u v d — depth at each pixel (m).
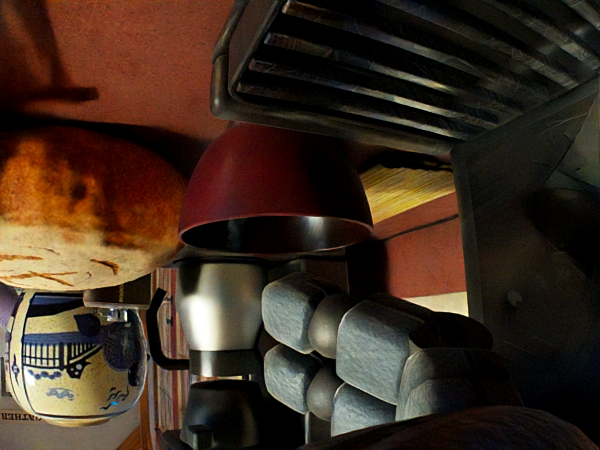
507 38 0.118
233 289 0.542
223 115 0.168
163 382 2.884
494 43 0.118
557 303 0.150
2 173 0.214
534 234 0.163
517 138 0.172
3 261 0.243
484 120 0.174
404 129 0.190
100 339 0.492
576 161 0.144
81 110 0.226
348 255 0.775
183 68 0.196
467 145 0.205
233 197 0.201
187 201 0.224
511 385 0.055
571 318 0.143
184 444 0.527
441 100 0.164
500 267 0.180
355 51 0.129
